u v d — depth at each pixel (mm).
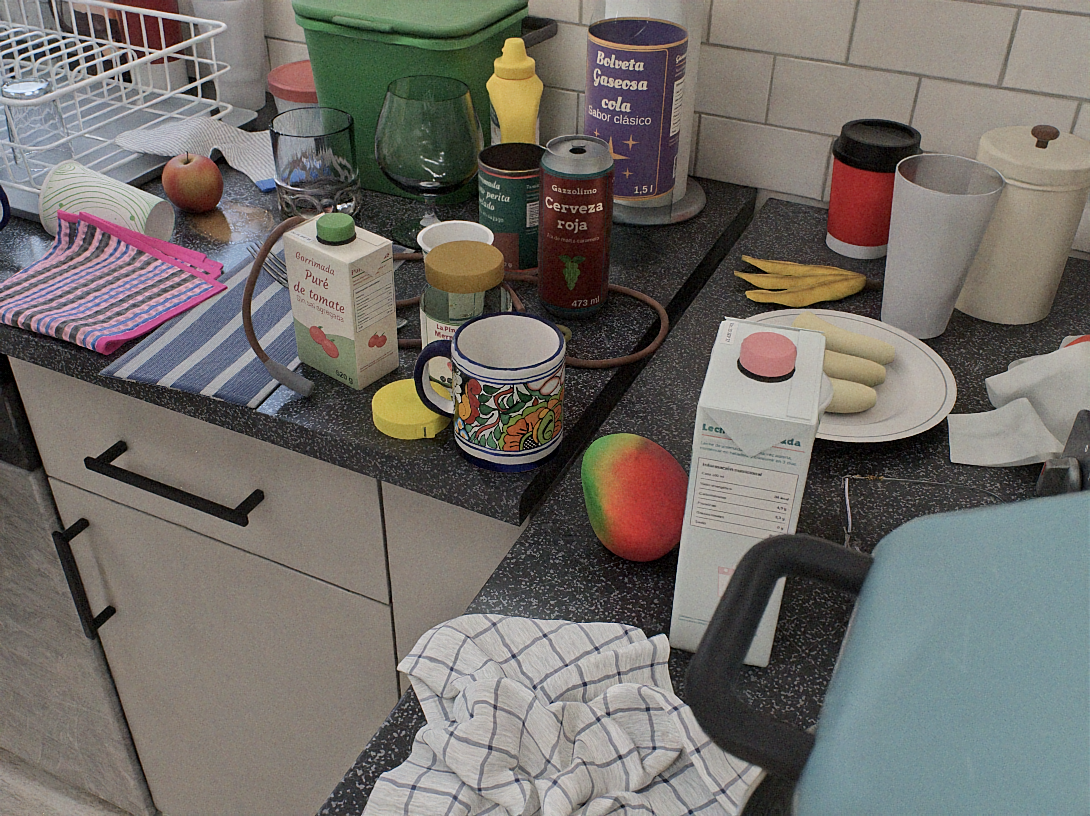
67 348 933
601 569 718
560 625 658
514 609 687
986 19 1039
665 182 1026
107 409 991
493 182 1003
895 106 1119
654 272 1064
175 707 1252
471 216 1163
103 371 898
